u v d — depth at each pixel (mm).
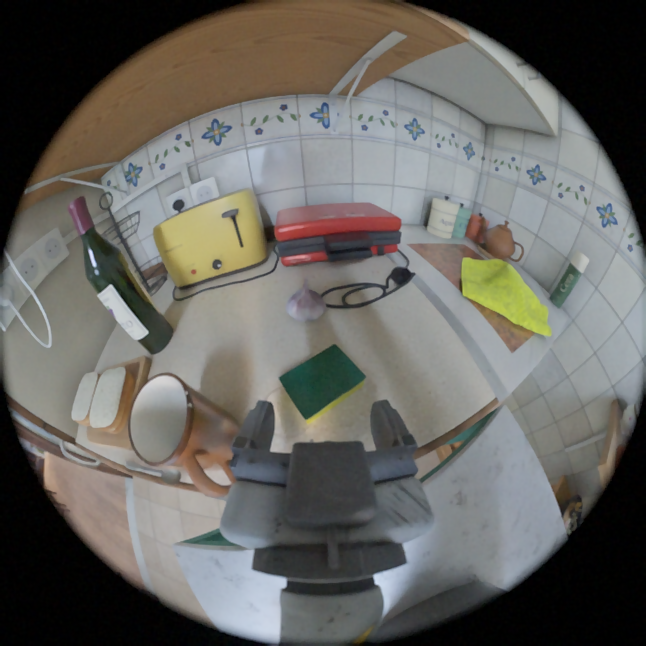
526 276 369
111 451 100
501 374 179
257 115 246
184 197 338
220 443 117
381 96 234
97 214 183
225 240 320
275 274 373
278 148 336
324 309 265
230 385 205
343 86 180
